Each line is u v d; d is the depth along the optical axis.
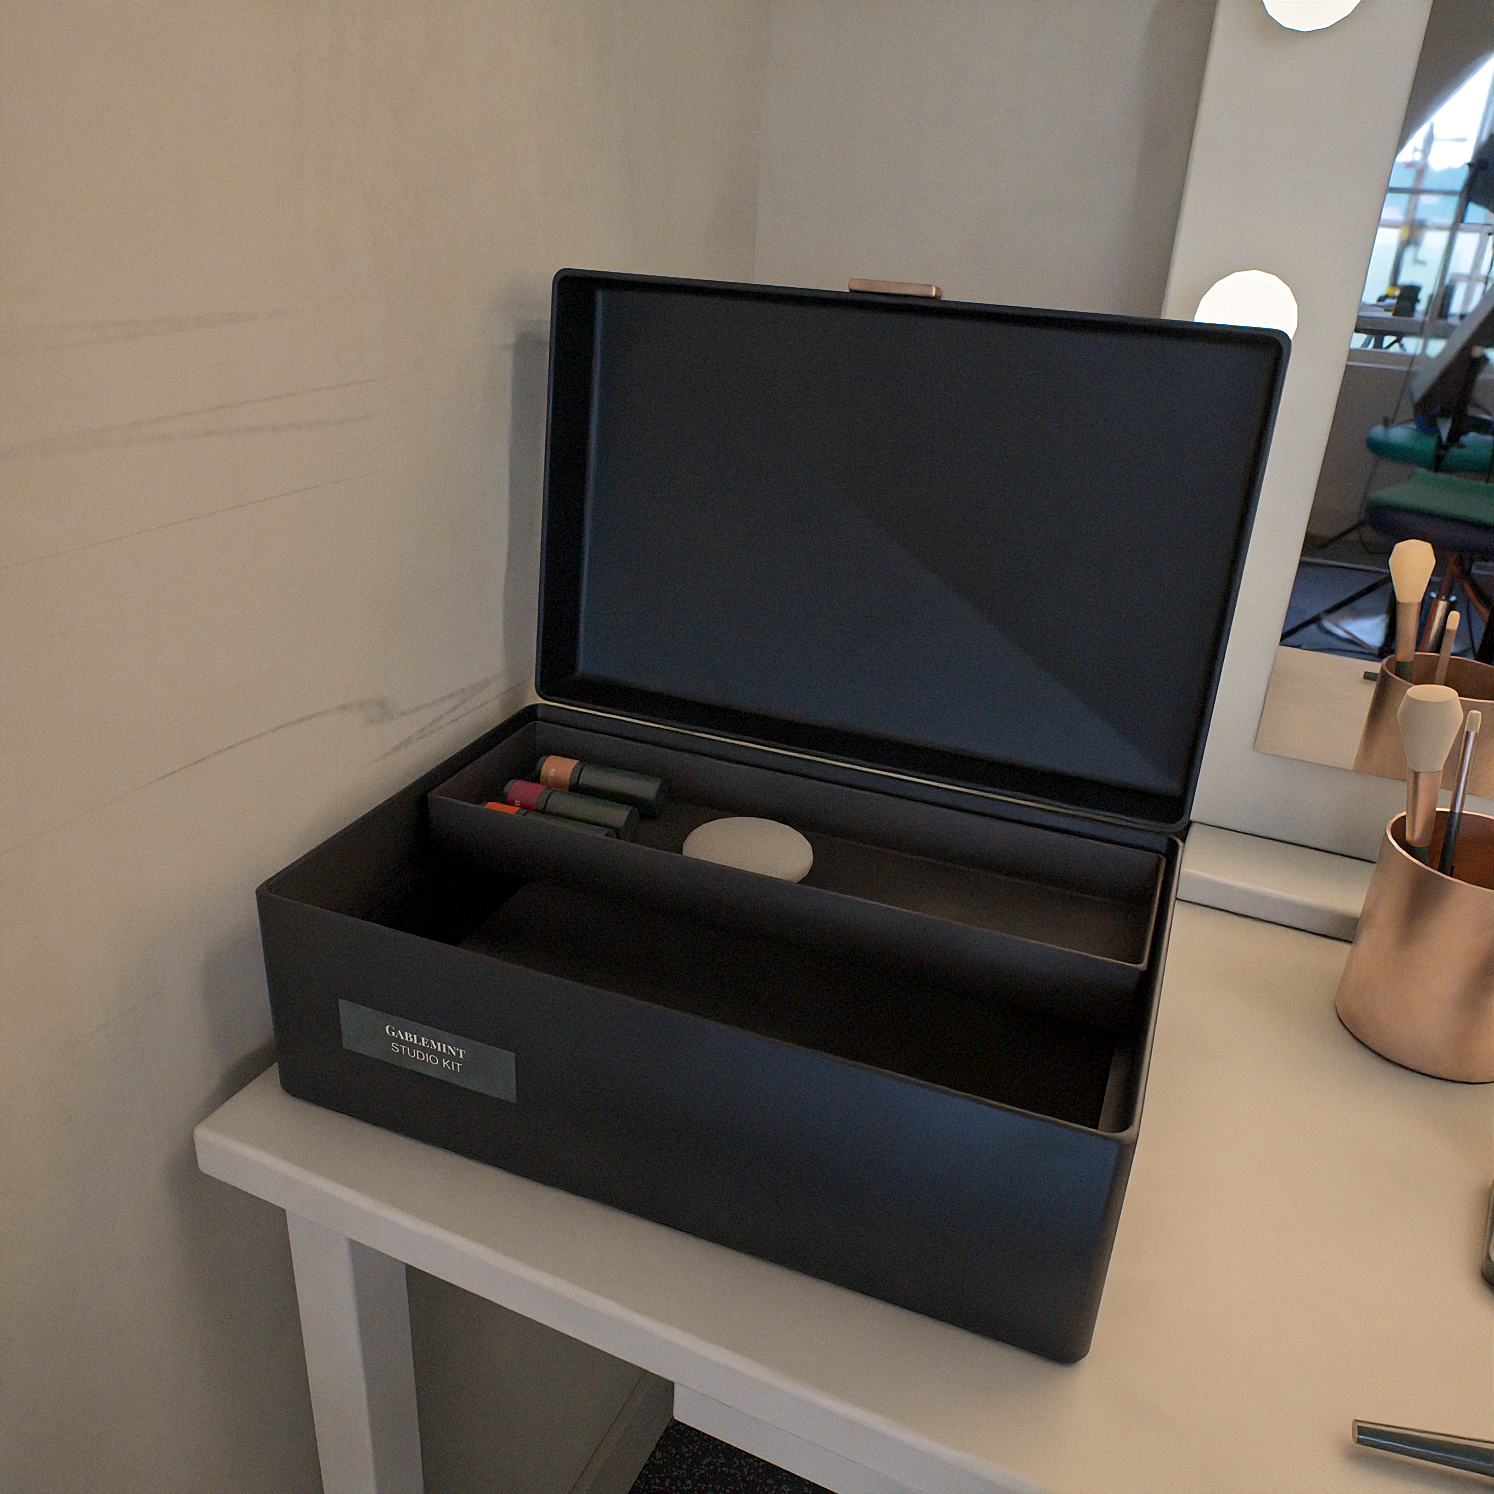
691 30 0.732
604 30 0.653
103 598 0.448
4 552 0.410
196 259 0.453
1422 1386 0.430
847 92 0.809
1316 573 0.681
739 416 0.641
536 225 0.635
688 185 0.767
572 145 0.648
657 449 0.662
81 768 0.455
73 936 0.468
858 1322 0.443
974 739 0.640
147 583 0.464
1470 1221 0.502
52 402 0.414
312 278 0.506
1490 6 0.565
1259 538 0.688
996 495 0.605
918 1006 0.603
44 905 0.453
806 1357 0.429
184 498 0.471
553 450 0.641
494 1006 0.466
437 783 0.600
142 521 0.456
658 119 0.719
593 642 0.705
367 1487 0.604
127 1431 0.551
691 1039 0.436
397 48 0.521
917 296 0.557
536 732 0.672
